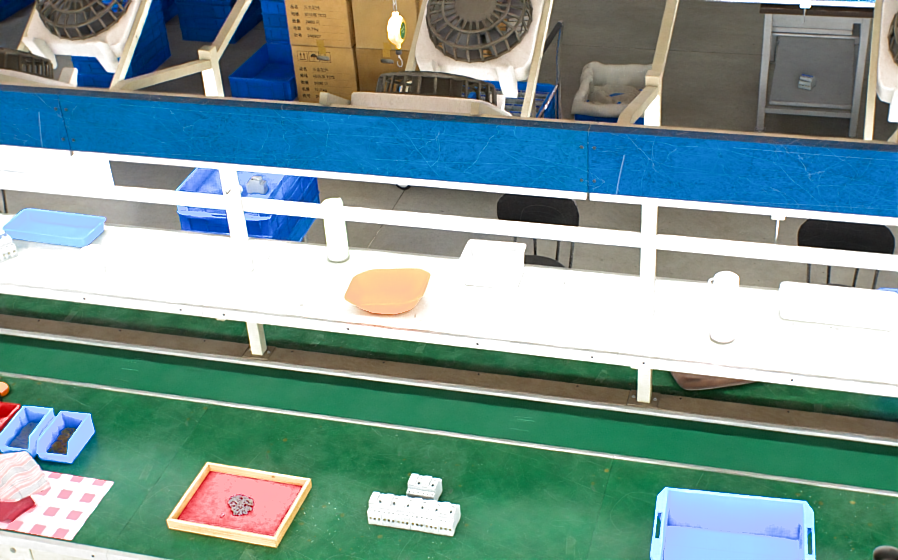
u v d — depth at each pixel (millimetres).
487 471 3738
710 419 3870
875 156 2604
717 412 3893
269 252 4221
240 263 4089
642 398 3943
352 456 3830
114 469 3840
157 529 3605
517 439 3855
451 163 2887
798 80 7347
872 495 3562
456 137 2847
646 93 3256
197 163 3083
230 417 4026
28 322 4540
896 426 3791
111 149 3130
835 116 7043
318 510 3635
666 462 3719
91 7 3967
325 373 4194
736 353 3597
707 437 3814
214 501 3683
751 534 3438
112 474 3821
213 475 3781
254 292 4014
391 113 2883
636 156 2751
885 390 3441
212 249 4259
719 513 3422
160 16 8496
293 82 7910
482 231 3819
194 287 4060
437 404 4024
